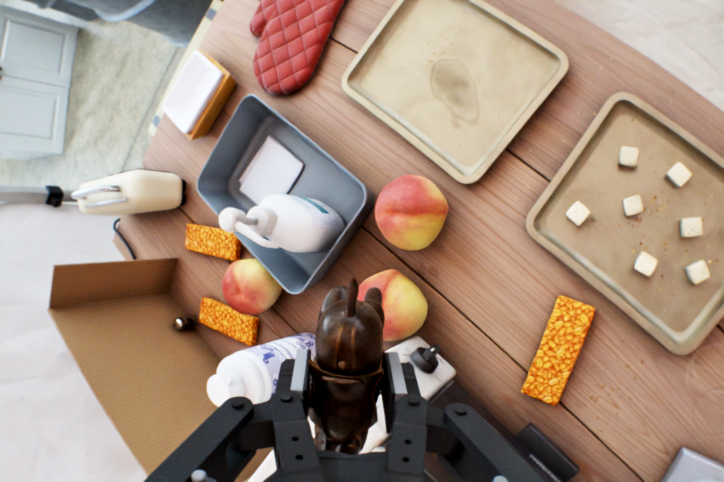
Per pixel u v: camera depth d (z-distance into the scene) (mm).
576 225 441
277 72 594
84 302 623
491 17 457
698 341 385
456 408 172
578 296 460
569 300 452
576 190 445
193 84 668
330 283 609
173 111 672
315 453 140
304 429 151
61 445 573
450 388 460
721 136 365
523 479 138
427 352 453
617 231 429
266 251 611
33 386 610
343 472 141
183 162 727
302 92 601
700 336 384
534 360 476
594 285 434
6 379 586
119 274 661
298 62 577
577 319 449
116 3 949
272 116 621
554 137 453
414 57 514
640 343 431
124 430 511
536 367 476
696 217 386
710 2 808
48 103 2059
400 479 128
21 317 688
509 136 460
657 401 425
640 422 435
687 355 406
